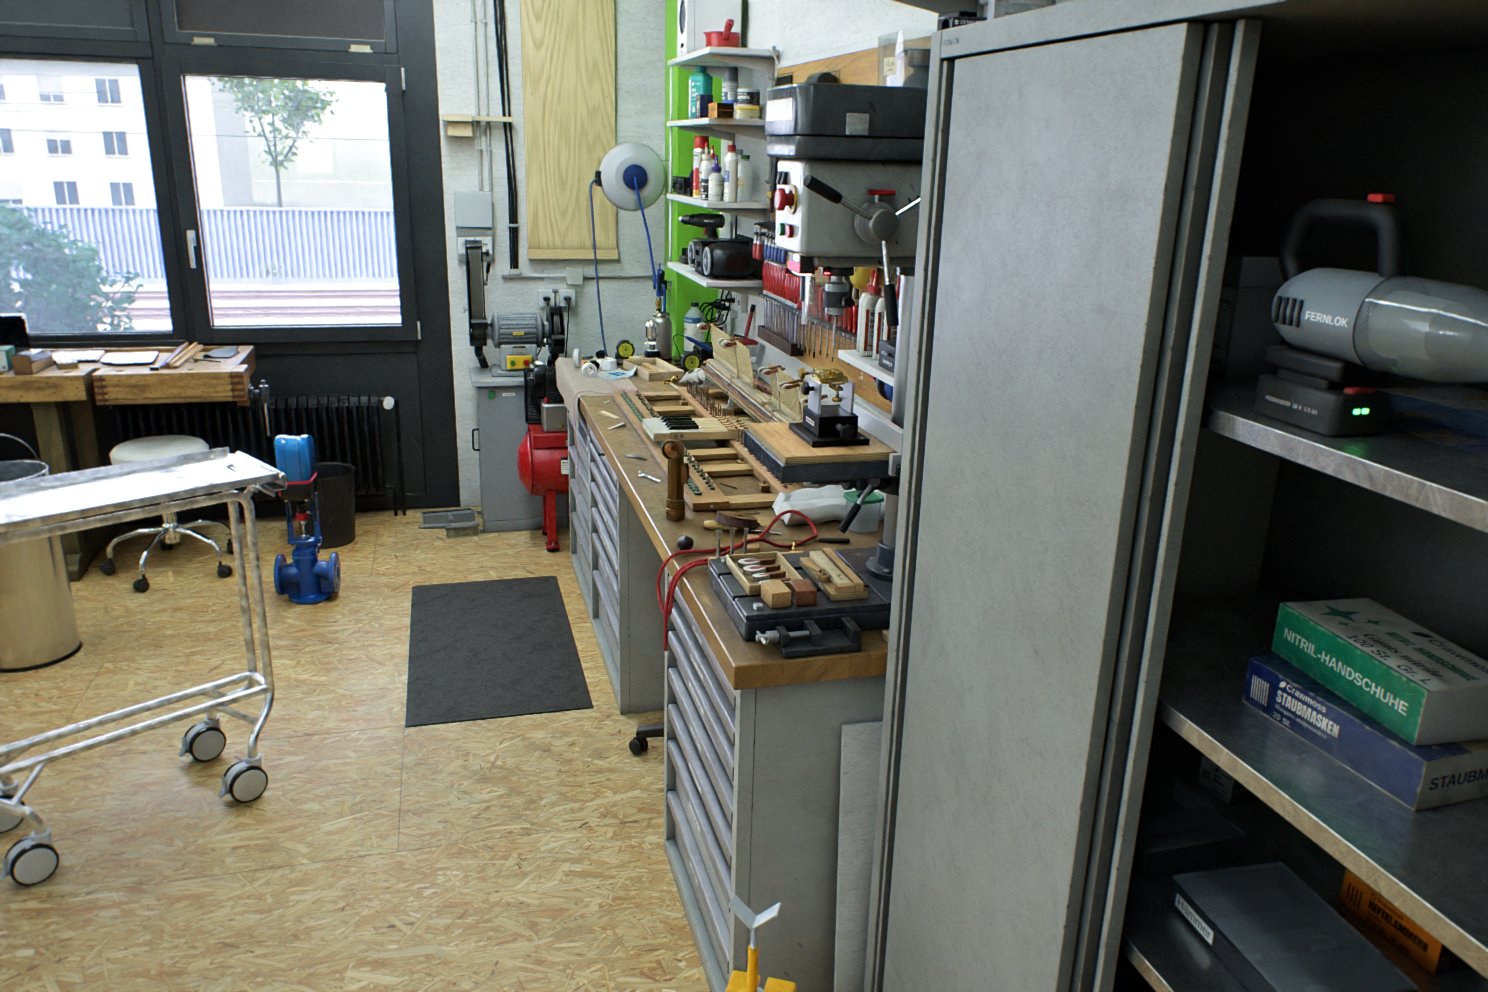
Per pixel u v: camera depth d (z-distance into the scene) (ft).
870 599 6.937
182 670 12.505
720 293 16.473
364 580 15.200
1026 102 4.668
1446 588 4.589
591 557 13.550
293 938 8.361
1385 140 4.762
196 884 8.935
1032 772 4.928
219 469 9.824
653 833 9.758
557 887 9.014
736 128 13.392
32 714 11.475
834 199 5.970
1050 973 4.870
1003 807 5.215
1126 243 4.041
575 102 16.907
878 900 6.878
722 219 14.928
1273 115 5.389
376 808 10.016
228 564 15.641
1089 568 4.394
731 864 7.066
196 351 15.839
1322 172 5.110
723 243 13.780
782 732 6.756
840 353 9.054
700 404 12.412
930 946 6.148
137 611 14.021
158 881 8.959
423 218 16.896
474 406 17.948
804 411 7.016
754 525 8.622
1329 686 4.010
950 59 5.417
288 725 11.393
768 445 6.823
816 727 6.810
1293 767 3.849
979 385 5.219
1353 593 5.067
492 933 8.470
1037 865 4.930
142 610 14.054
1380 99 4.776
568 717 11.700
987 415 5.158
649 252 17.944
